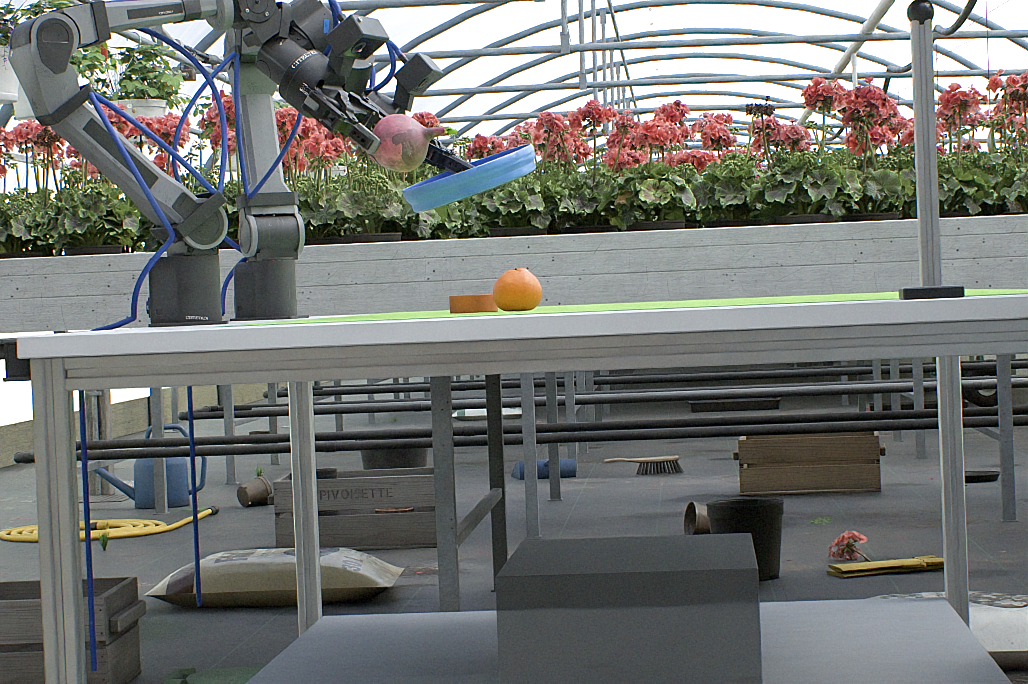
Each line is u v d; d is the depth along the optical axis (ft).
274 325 7.908
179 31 39.780
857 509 25.438
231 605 19.309
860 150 16.937
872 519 24.304
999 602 14.932
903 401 47.639
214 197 9.382
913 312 7.616
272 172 11.072
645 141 14.622
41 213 15.920
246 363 7.852
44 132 15.123
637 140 14.599
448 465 15.386
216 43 42.507
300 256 14.648
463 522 16.736
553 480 28.095
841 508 25.626
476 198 14.777
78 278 14.751
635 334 7.725
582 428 26.925
